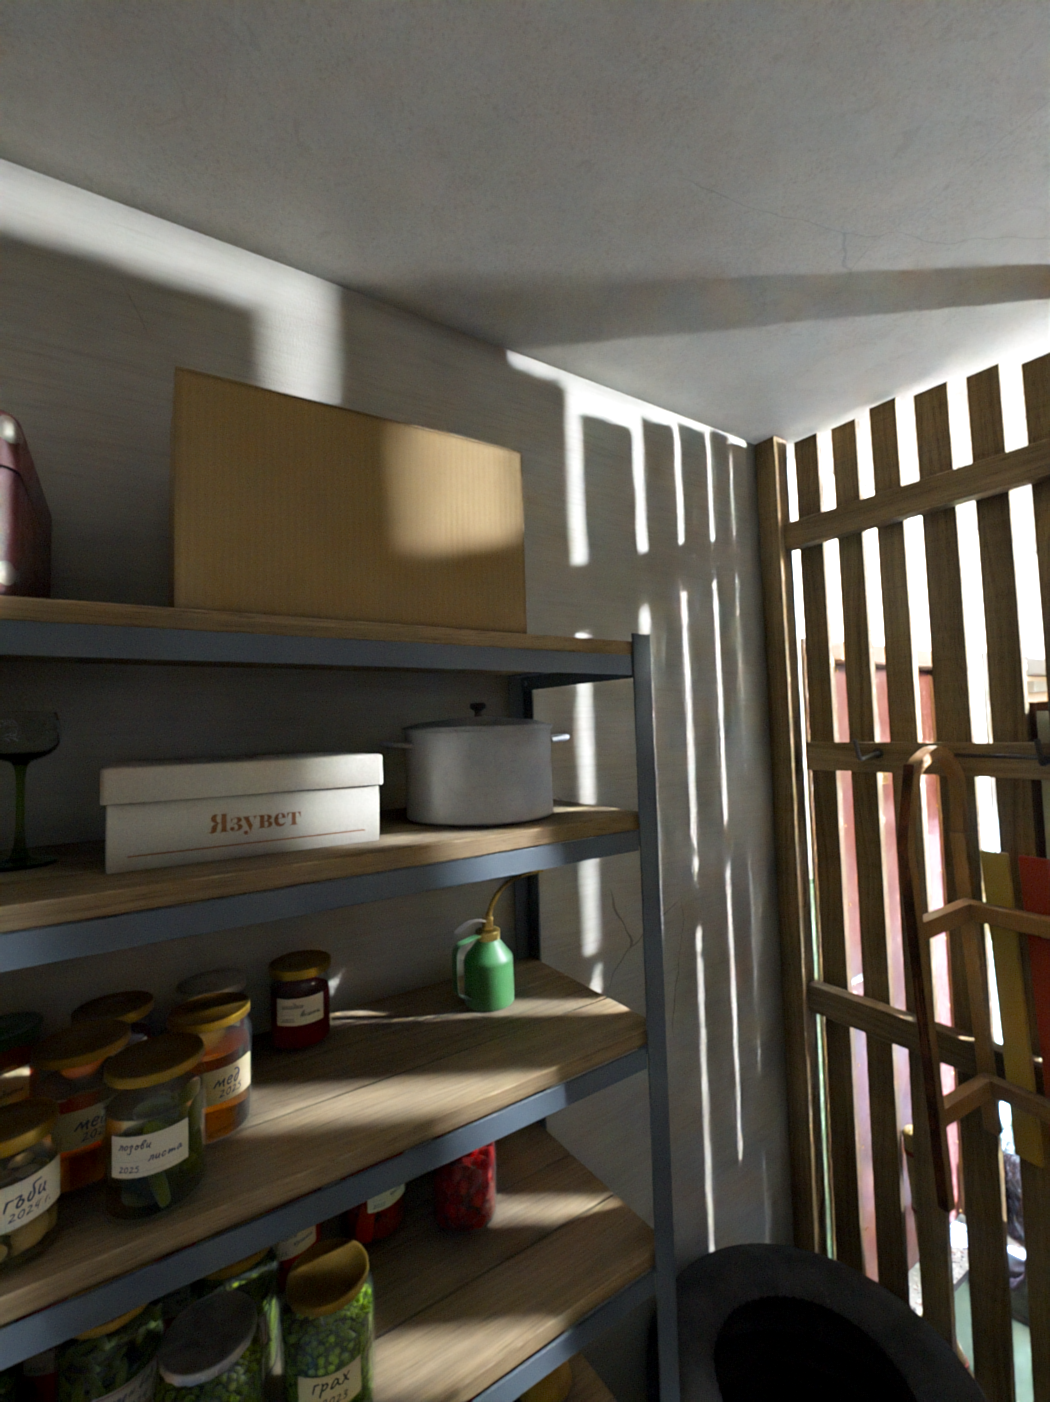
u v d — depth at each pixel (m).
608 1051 0.802
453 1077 0.738
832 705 1.524
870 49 0.676
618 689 1.316
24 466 0.535
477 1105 0.691
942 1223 1.308
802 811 1.566
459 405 1.135
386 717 1.018
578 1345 0.740
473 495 0.750
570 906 1.208
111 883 0.539
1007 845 1.217
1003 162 0.820
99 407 0.817
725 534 1.557
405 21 0.637
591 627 1.284
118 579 0.818
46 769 0.762
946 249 0.973
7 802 0.739
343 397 1.010
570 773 1.229
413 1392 0.654
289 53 0.663
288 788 0.659
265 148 0.772
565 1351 0.729
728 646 1.535
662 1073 0.840
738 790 1.523
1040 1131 1.124
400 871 0.650
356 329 1.030
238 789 0.632
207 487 0.592
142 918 0.519
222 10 0.621
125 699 0.814
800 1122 1.524
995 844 2.384
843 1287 1.200
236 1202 0.550
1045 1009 1.092
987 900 1.159
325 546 0.650
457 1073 0.746
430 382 1.104
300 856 0.635
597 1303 0.767
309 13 0.626
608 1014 0.887
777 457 1.601
